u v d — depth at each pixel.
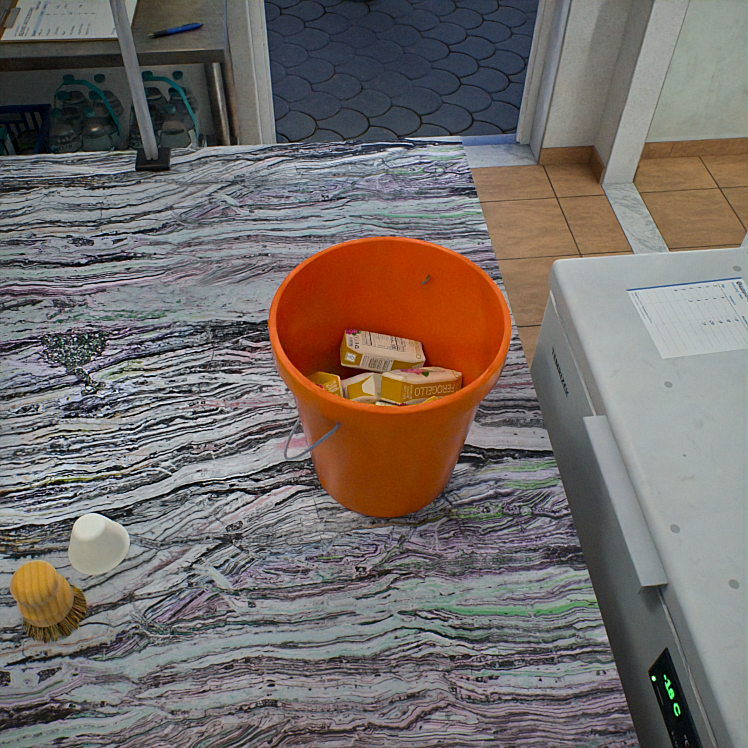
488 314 0.917
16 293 1.268
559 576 0.969
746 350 1.222
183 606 0.936
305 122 3.122
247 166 1.495
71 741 0.839
